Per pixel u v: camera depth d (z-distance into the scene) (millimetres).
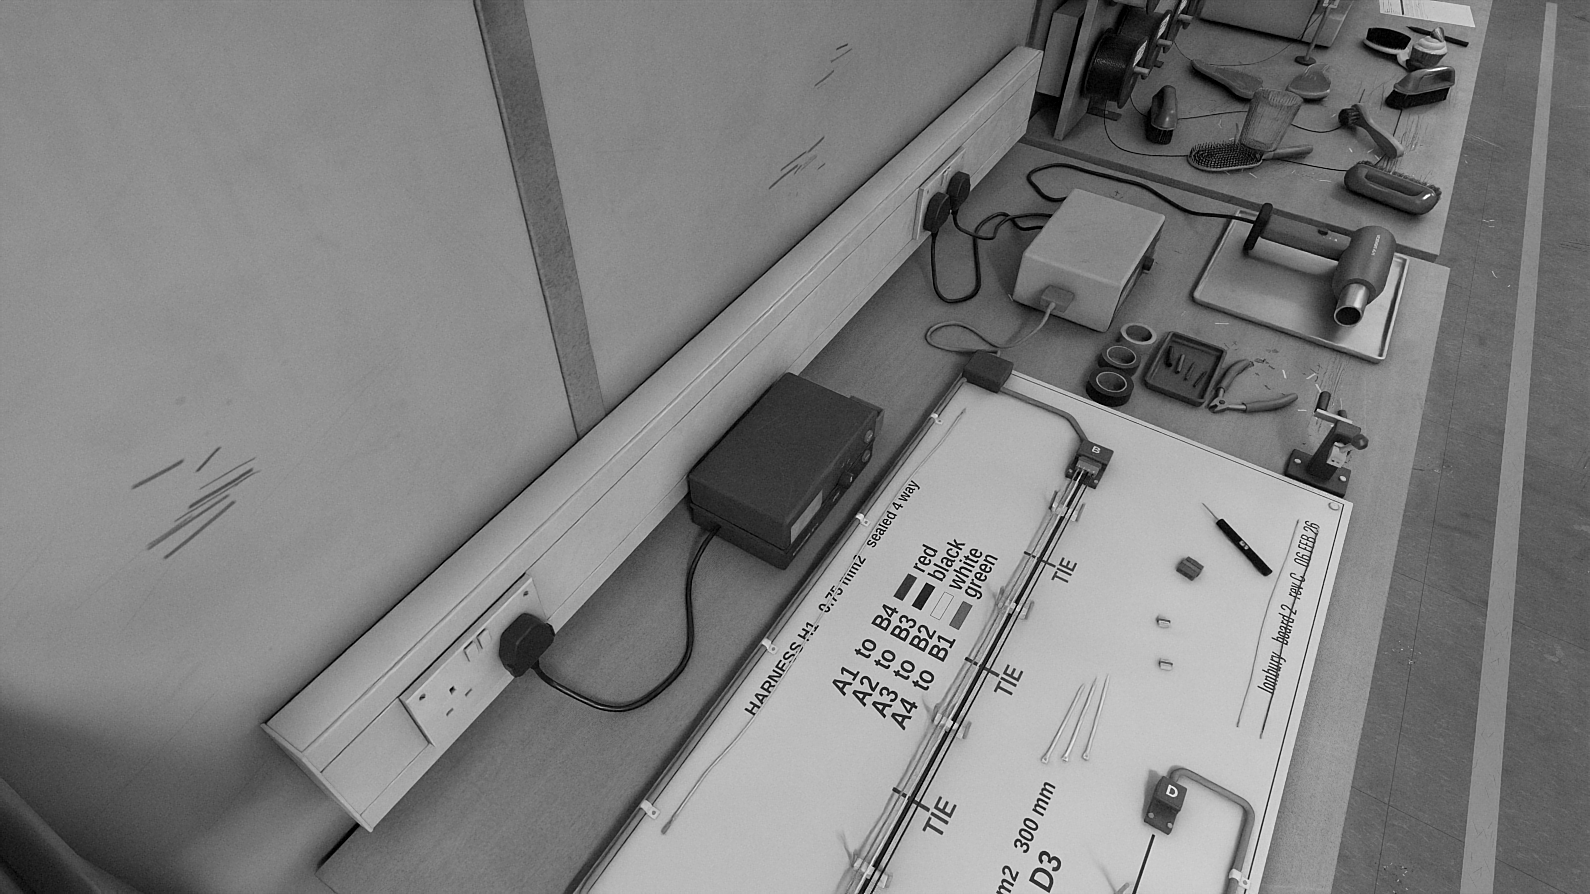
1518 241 3002
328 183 534
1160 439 1124
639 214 811
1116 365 1220
